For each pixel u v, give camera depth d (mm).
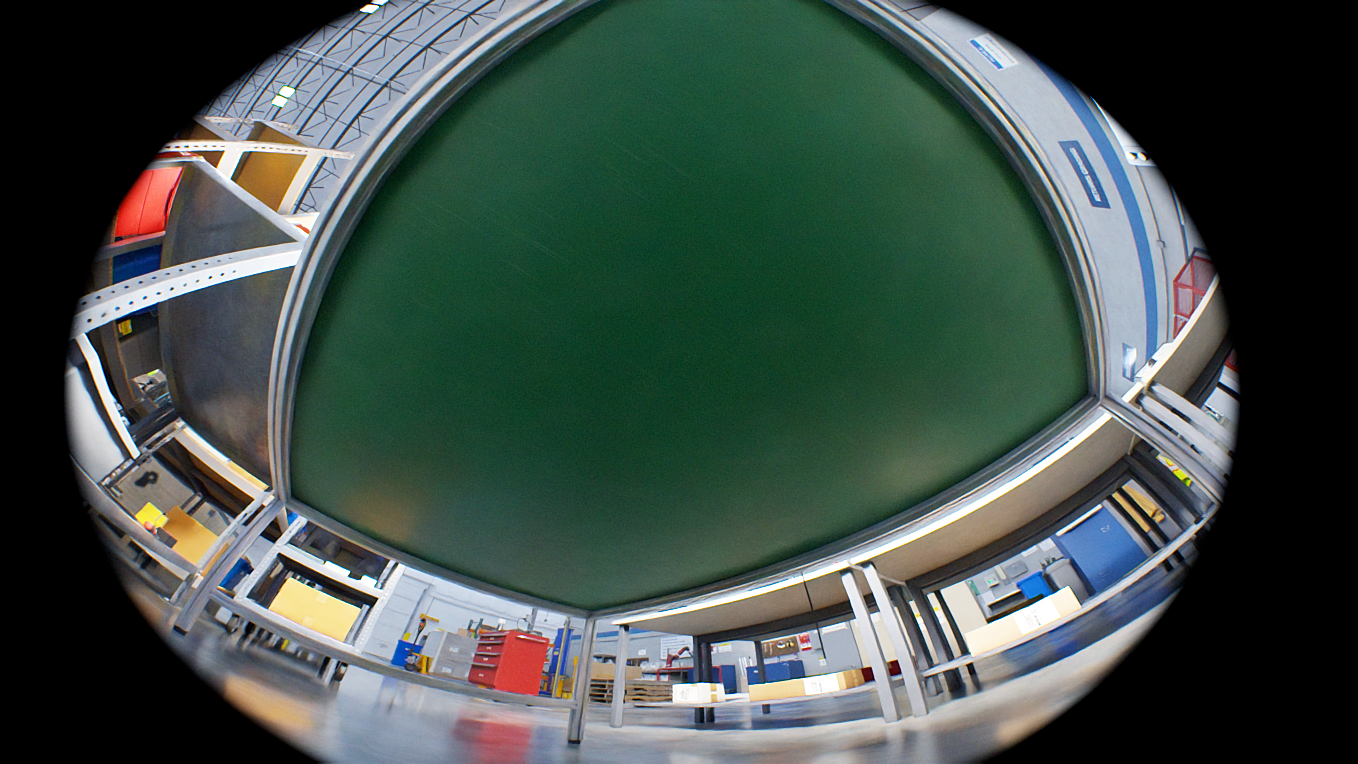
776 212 328
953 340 414
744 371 459
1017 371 440
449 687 600
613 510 667
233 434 902
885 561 1172
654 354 446
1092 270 272
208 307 555
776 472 587
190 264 232
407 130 229
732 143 279
